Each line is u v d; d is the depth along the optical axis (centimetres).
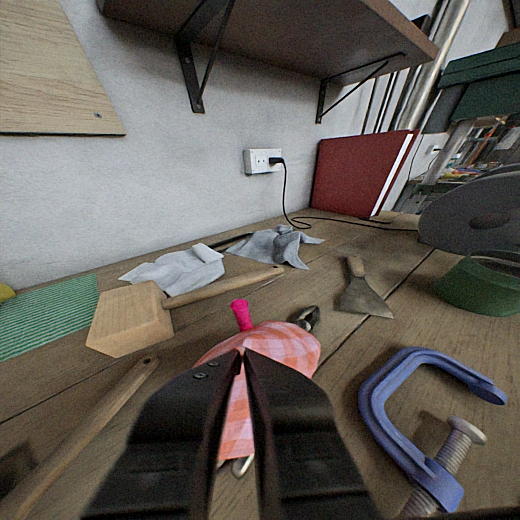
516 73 74.6
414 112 79.8
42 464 13.4
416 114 80.4
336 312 28.2
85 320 28.9
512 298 23.0
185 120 38.4
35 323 28.8
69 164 32.0
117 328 20.9
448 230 35.3
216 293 29.2
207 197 51.3
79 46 25.2
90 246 40.9
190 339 25.1
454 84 86.1
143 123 34.7
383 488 13.3
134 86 31.4
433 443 15.2
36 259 36.5
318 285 34.1
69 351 24.3
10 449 16.0
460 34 80.4
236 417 12.3
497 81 78.4
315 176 73.1
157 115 35.3
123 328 20.8
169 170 41.8
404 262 39.8
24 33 22.4
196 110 38.1
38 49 23.5
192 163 44.0
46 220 34.2
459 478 13.5
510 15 98.2
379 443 14.6
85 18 25.2
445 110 92.8
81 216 37.0
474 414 16.7
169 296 33.2
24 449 16.0
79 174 33.4
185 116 38.0
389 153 51.2
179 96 35.7
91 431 15.3
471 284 25.4
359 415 17.0
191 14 26.2
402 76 72.7
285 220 69.2
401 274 36.0
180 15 26.3
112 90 30.2
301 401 5.2
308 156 66.2
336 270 38.2
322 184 72.5
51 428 17.2
